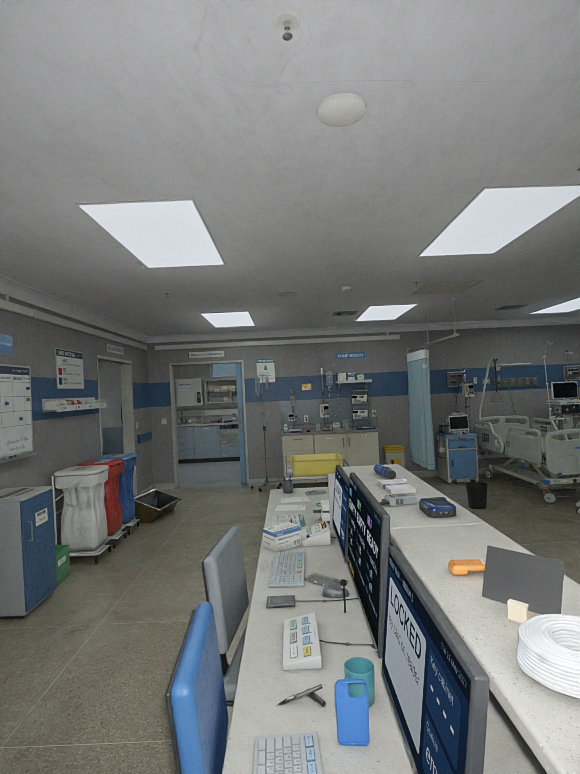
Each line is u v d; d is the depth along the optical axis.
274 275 4.053
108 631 3.058
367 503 1.381
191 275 3.919
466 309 6.424
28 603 3.283
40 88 1.478
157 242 3.014
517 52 1.415
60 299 4.561
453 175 2.252
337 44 1.353
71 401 4.726
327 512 2.818
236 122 1.726
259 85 1.521
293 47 1.357
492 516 5.274
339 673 1.319
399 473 2.436
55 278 3.798
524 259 3.886
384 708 1.164
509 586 0.907
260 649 1.463
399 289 4.885
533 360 7.809
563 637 0.753
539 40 1.367
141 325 6.509
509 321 7.749
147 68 1.415
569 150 2.046
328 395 7.761
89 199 2.330
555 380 7.811
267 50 1.364
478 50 1.400
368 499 1.372
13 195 2.238
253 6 1.203
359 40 1.341
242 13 1.224
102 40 1.292
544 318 7.698
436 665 0.745
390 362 7.778
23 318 4.094
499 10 1.249
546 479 5.440
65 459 4.747
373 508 1.286
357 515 1.565
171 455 7.722
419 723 0.810
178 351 7.734
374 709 1.162
